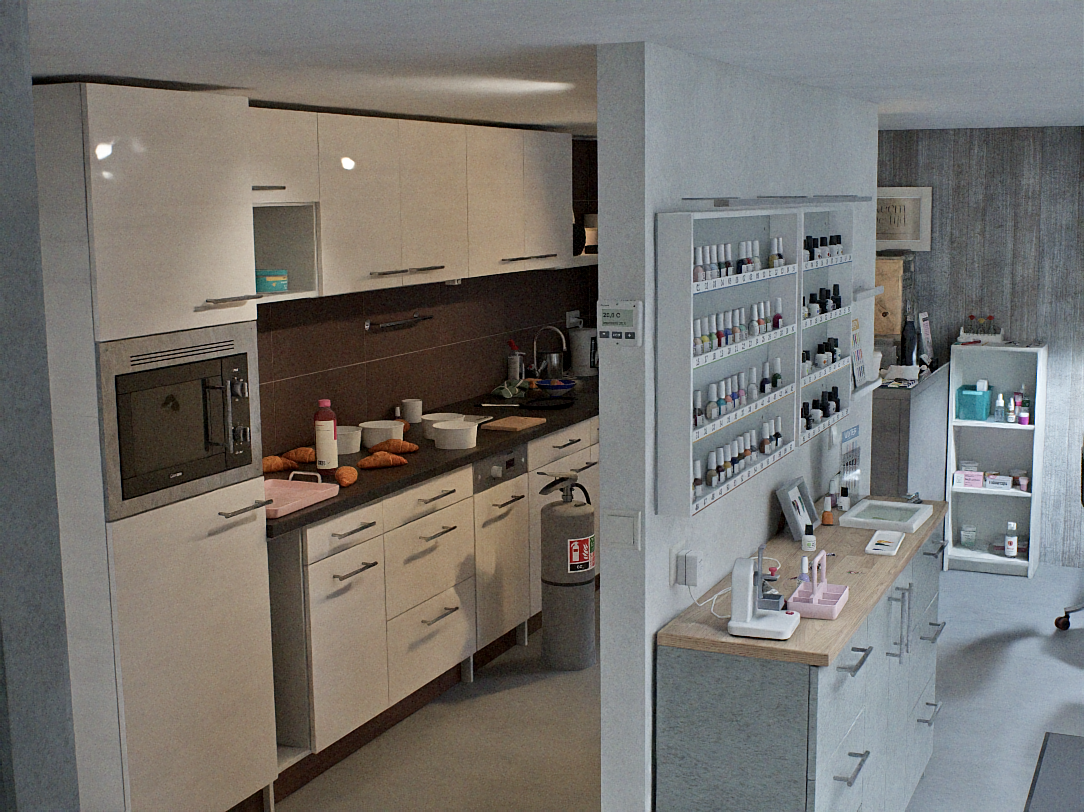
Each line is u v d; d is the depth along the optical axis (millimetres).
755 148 3375
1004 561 6375
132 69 3089
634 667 2877
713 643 2828
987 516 6633
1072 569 6483
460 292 6068
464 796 4116
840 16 2318
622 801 2935
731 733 2839
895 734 3576
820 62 3142
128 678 3375
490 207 5521
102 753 3417
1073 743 4419
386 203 4812
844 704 2983
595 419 5969
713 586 3209
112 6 2081
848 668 2881
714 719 2851
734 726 2834
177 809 3569
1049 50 2885
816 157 3918
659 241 2773
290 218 4493
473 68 3210
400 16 2263
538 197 5916
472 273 5414
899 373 5719
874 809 3375
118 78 3309
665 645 2874
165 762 3517
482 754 4427
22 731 1024
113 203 3240
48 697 1063
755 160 3381
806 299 3870
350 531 4180
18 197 1009
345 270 4603
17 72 1001
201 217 3534
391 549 4482
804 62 3140
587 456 5911
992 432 6567
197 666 3616
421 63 3072
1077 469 6447
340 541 4206
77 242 3213
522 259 5711
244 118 3669
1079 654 5290
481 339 6272
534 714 4766
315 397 5102
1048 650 5343
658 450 2839
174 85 3545
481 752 4443
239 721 3792
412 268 4970
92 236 3193
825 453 4205
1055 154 6288
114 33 2418
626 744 2911
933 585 4001
